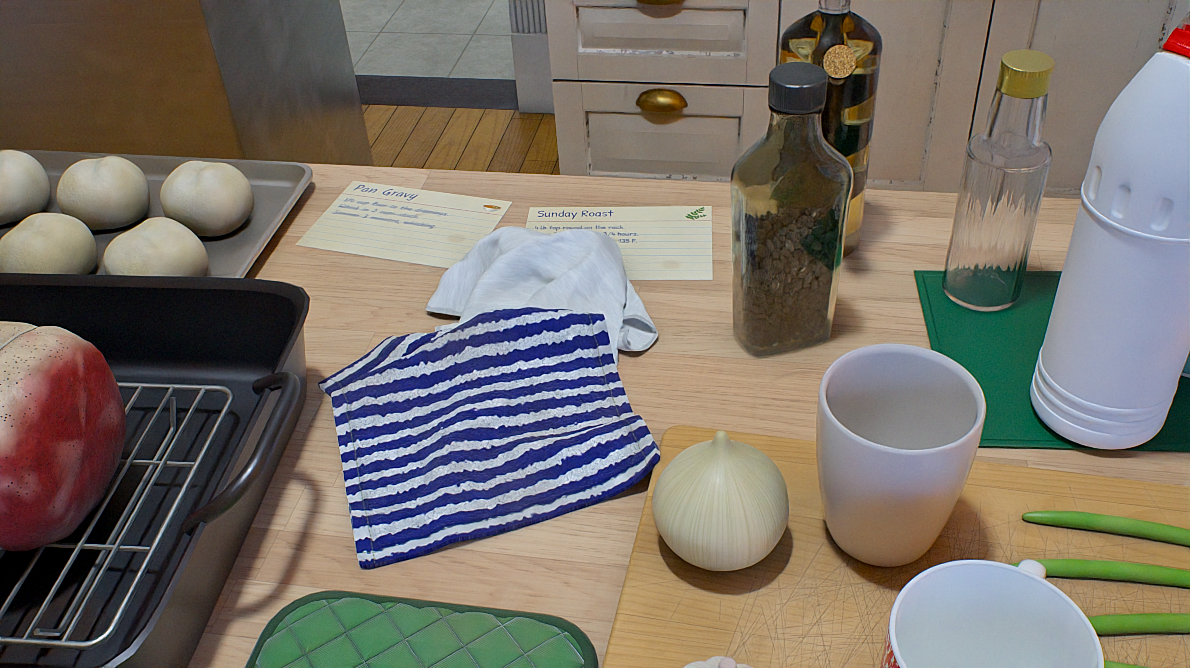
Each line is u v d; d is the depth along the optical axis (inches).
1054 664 19.31
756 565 23.89
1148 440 26.71
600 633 23.71
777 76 26.03
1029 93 27.22
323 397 30.06
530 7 109.95
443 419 28.56
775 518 22.85
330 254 35.32
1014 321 30.77
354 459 27.94
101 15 70.81
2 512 23.14
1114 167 22.77
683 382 29.71
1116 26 77.63
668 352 30.70
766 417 28.51
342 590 24.60
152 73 73.23
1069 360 25.86
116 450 26.33
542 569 25.12
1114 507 24.58
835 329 31.06
